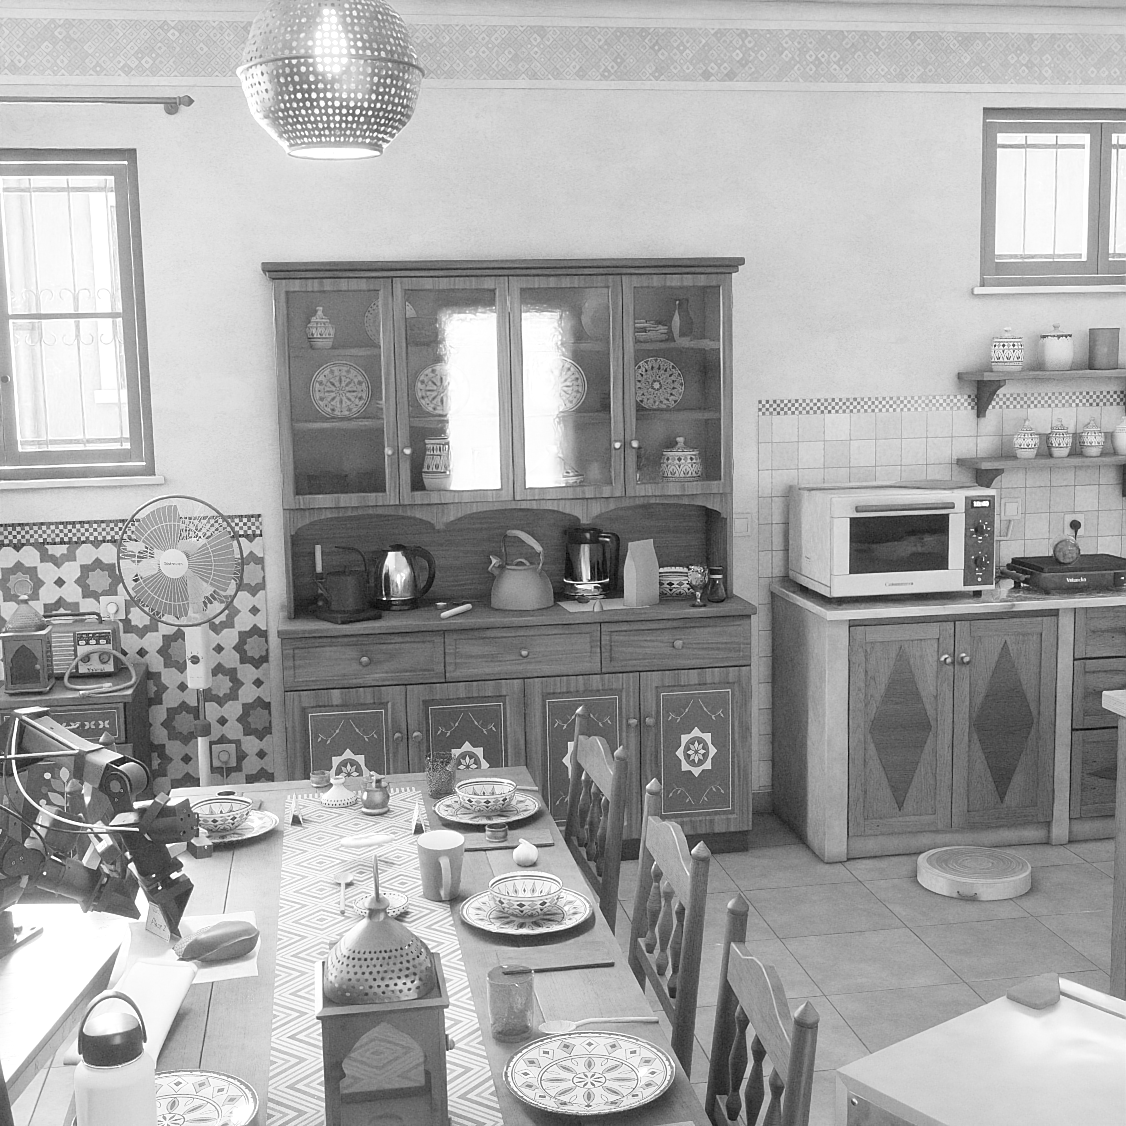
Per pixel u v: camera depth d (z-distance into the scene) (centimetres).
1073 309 560.8
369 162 511.5
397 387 492.4
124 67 494.2
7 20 486.4
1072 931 446.4
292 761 488.7
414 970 184.5
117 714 475.3
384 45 232.4
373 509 498.7
